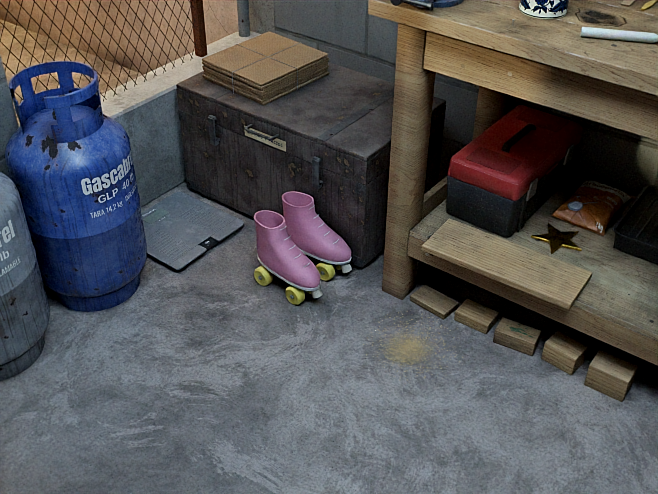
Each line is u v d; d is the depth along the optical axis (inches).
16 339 77.46
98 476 71.47
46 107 74.45
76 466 72.31
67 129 76.40
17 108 76.08
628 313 74.79
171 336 85.72
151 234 98.30
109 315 88.26
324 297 90.96
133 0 128.39
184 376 81.14
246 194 100.40
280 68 95.64
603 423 76.79
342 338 85.71
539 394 79.65
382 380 80.95
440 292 91.83
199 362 82.71
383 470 72.26
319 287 88.79
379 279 93.58
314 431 75.71
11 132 84.23
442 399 79.01
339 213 91.72
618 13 69.28
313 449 74.04
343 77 100.08
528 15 68.48
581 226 85.60
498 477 71.77
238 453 73.61
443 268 84.66
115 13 132.75
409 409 77.96
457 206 85.74
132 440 74.68
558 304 75.45
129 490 70.34
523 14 68.91
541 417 77.31
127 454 73.41
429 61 73.09
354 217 90.53
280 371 81.81
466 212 85.38
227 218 101.12
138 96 98.94
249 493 70.21
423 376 81.43
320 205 93.02
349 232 92.25
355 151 85.85
